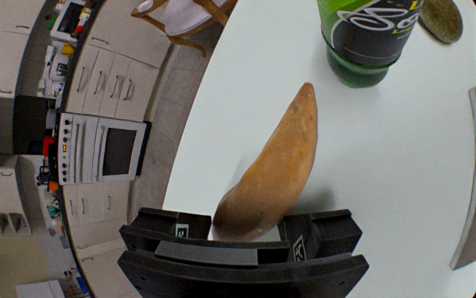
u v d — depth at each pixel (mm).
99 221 1317
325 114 149
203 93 230
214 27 1201
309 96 127
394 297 80
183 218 89
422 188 90
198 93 235
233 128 203
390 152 114
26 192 855
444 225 63
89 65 817
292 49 165
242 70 198
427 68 81
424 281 59
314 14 148
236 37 204
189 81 1309
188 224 97
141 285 52
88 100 923
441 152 77
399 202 104
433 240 70
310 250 72
